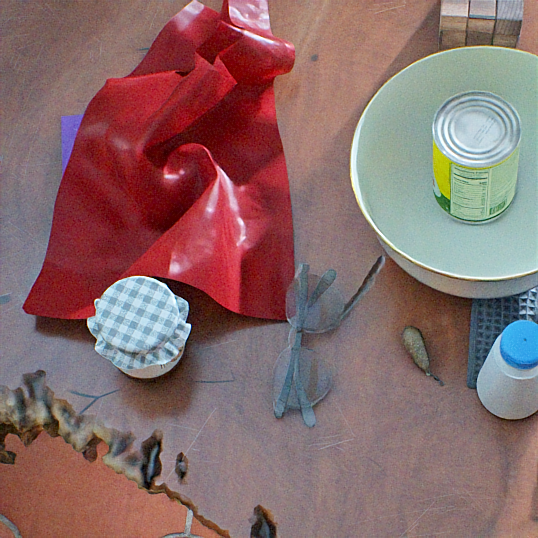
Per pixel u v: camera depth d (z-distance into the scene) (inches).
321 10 57.90
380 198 53.41
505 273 53.03
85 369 52.23
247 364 52.41
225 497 50.61
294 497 50.66
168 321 49.22
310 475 50.96
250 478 50.88
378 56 57.17
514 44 55.84
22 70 56.69
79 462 82.75
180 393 51.97
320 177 55.19
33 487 82.17
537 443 51.52
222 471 50.95
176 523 81.57
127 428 51.46
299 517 50.40
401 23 57.74
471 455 51.32
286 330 52.91
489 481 50.99
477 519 50.49
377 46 57.33
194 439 51.36
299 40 57.37
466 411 51.91
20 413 51.95
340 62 57.04
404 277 53.75
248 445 51.31
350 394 52.07
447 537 50.24
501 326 53.01
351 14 57.85
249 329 52.90
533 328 48.32
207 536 81.33
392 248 49.21
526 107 53.92
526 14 58.00
